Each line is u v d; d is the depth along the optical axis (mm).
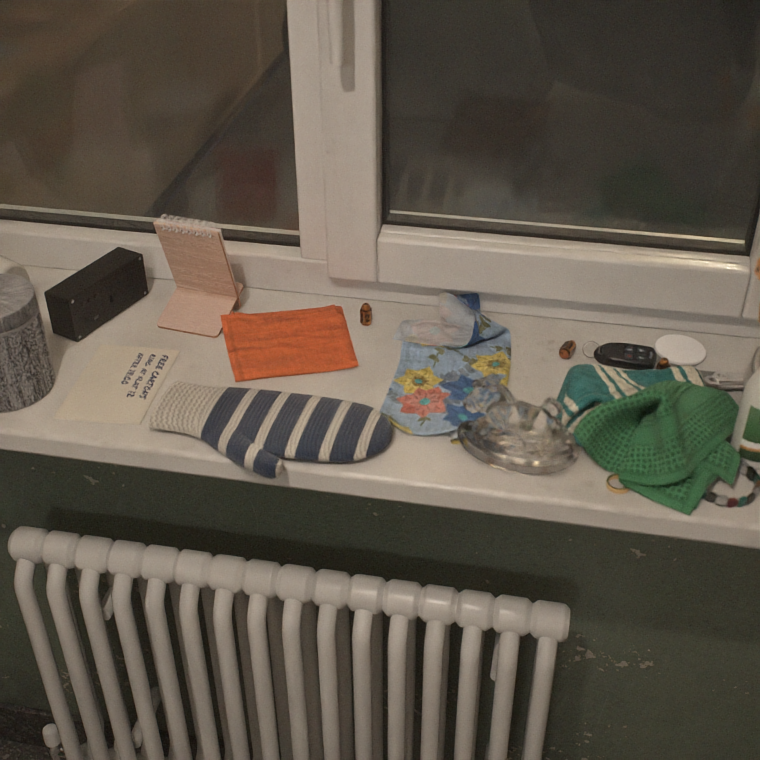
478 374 1143
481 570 1395
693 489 969
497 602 1264
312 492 1372
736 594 1330
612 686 1479
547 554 1354
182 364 1167
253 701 1524
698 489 968
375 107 1111
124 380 1139
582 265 1168
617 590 1367
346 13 1055
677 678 1443
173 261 1224
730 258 1158
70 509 1485
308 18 1088
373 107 1109
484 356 1171
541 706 1288
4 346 1050
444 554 1391
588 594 1382
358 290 1272
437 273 1211
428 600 1268
